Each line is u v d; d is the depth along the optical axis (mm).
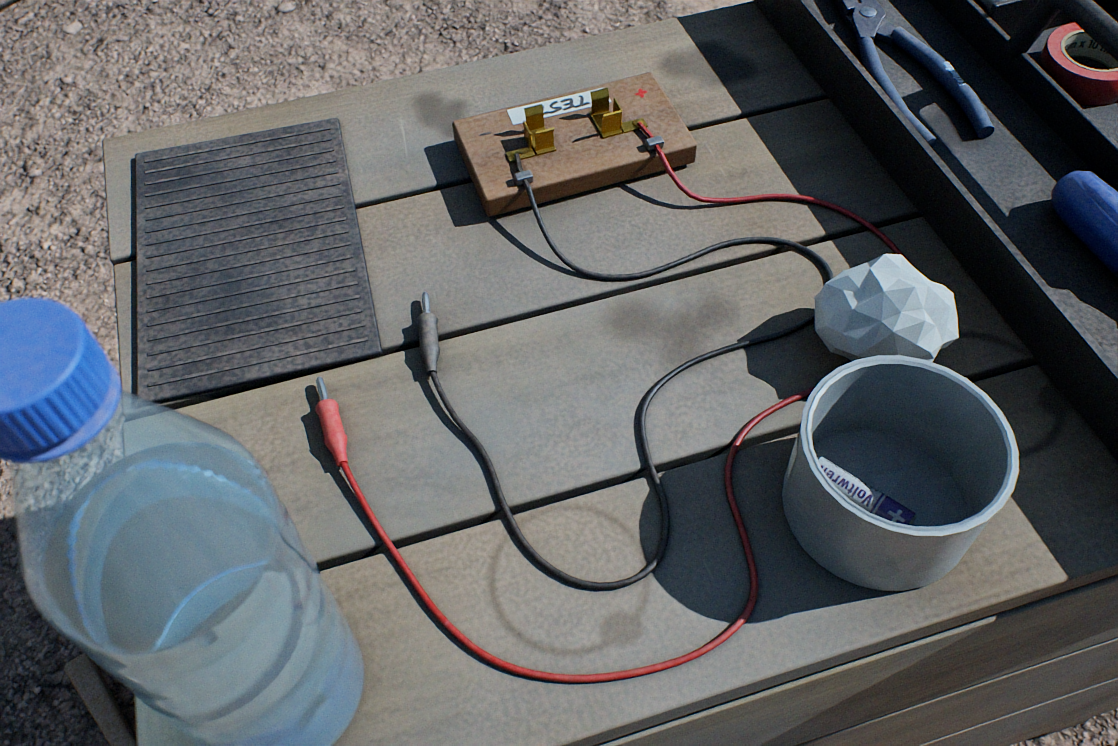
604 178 569
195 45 1413
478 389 498
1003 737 747
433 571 441
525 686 411
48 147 1294
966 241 521
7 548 961
